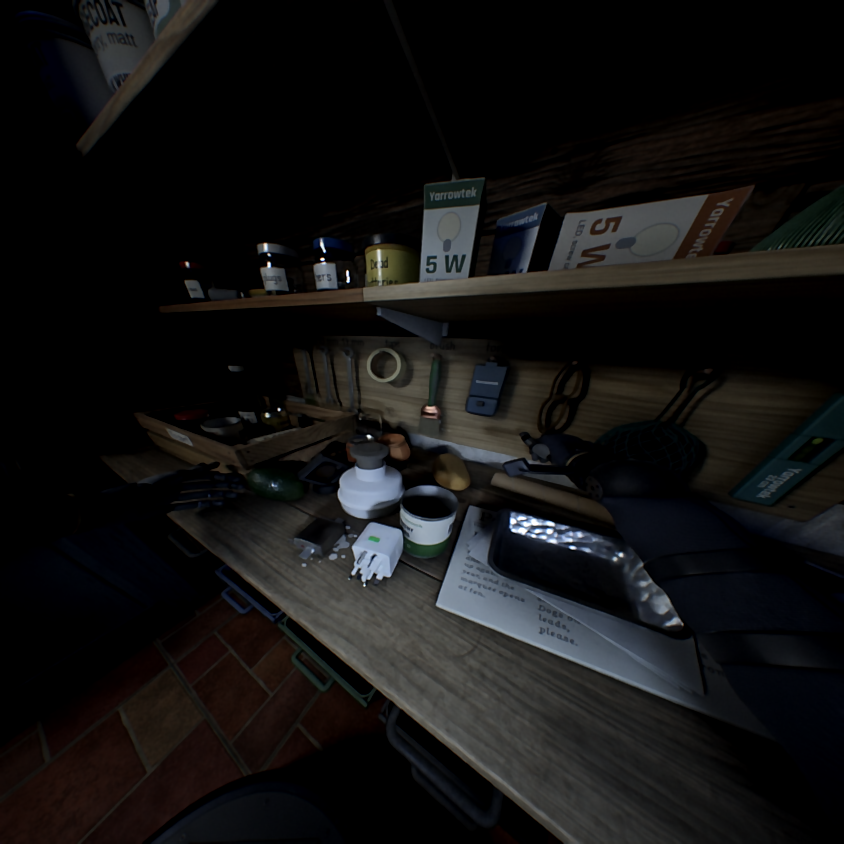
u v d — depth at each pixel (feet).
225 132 1.135
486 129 1.077
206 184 1.525
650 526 0.569
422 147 1.169
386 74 0.862
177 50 0.819
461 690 0.640
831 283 0.491
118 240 2.417
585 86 0.872
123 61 1.078
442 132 0.963
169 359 3.040
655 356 1.141
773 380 1.004
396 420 2.167
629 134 0.909
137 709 2.099
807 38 0.695
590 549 1.041
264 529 1.155
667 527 0.543
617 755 0.547
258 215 1.863
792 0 0.643
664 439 1.165
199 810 1.305
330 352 2.143
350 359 1.982
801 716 0.323
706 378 1.095
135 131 1.152
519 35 0.740
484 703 0.618
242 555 1.011
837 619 0.361
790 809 0.490
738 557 0.447
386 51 0.795
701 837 0.457
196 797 1.709
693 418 1.185
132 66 1.086
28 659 1.861
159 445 1.838
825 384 0.946
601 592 0.879
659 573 0.514
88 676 2.287
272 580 0.911
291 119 1.053
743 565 0.436
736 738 0.579
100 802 1.675
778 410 1.039
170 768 1.819
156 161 1.344
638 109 0.875
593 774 0.521
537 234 0.894
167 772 1.802
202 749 1.910
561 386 1.395
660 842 0.451
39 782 1.739
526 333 1.392
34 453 1.535
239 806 1.320
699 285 0.543
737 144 0.819
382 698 2.230
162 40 0.822
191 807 1.317
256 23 0.739
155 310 1.825
